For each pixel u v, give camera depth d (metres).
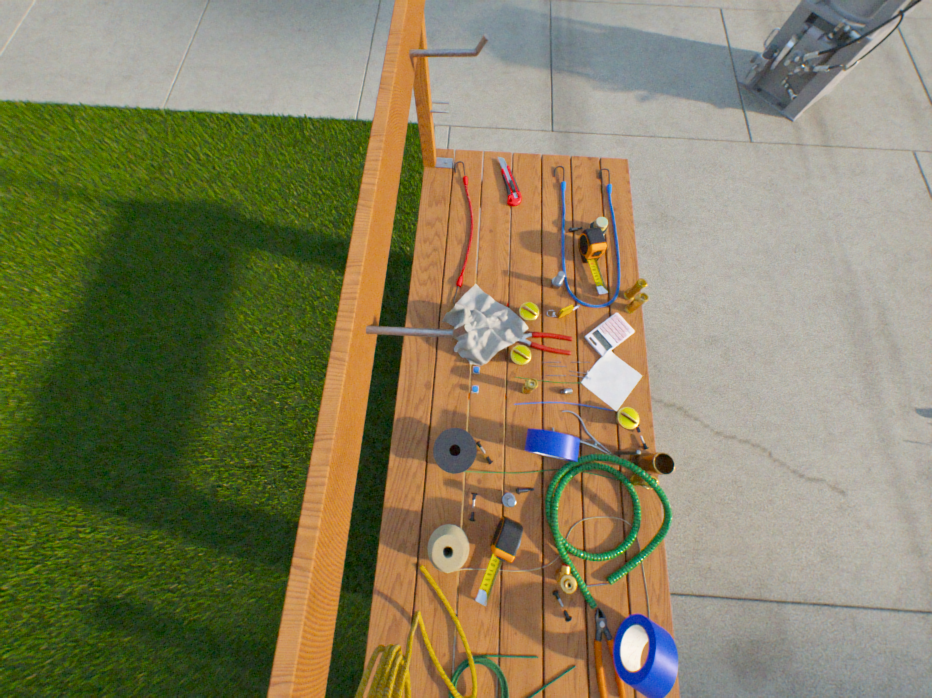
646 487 0.813
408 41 0.559
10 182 2.205
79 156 2.269
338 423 0.352
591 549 0.837
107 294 1.977
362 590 1.561
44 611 1.513
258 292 1.990
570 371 0.964
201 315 1.946
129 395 1.812
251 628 1.516
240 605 1.537
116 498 1.647
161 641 1.501
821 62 2.144
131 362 1.853
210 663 1.479
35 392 1.814
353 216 2.143
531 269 1.060
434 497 0.869
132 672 1.468
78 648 1.492
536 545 0.839
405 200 2.182
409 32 0.563
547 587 0.813
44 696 1.443
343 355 0.369
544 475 0.886
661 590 0.813
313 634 0.321
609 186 1.136
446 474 0.885
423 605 0.801
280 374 1.849
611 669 0.768
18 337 1.892
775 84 2.409
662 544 0.841
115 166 2.246
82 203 2.158
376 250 0.450
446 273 1.054
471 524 0.852
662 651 0.685
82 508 1.642
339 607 1.530
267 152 2.287
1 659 1.479
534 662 0.771
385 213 0.484
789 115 2.392
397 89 0.508
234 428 1.766
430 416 0.947
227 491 1.678
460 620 0.793
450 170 1.168
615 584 0.816
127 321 1.933
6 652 1.486
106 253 2.058
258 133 2.300
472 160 1.181
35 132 2.292
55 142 2.302
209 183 2.211
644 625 0.734
